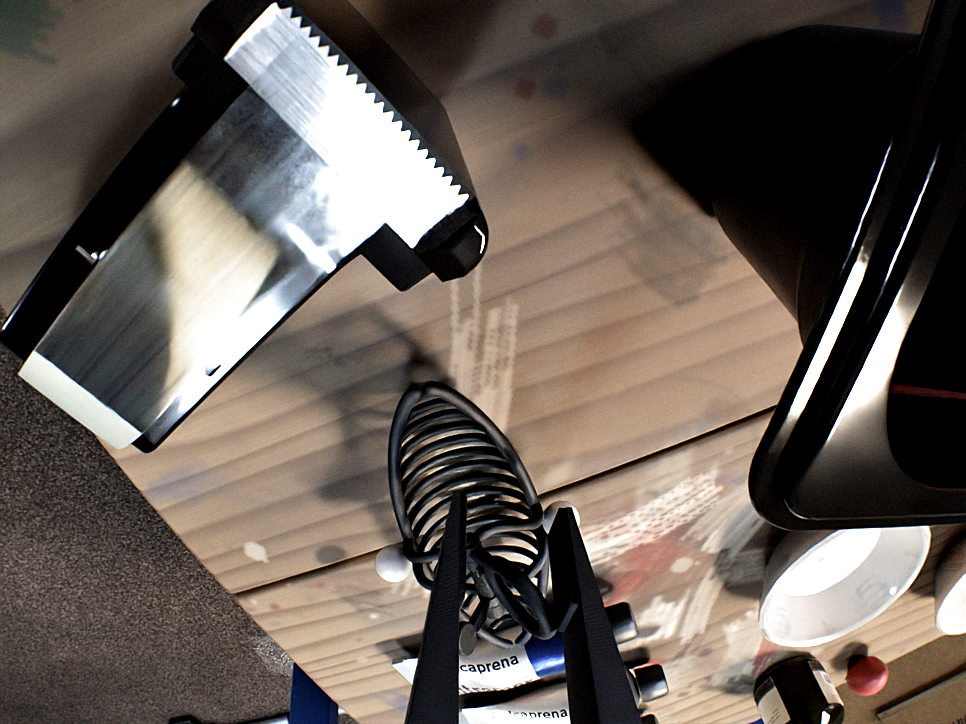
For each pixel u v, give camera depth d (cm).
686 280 19.4
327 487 21.7
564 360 20.3
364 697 28.7
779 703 30.7
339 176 8.5
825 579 28.0
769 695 31.5
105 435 12.0
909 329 15.9
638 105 16.5
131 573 125.0
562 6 14.9
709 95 16.5
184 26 13.9
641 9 15.1
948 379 14.1
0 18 12.9
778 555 25.3
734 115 15.3
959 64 7.0
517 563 23.5
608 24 15.3
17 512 113.3
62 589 125.6
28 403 101.3
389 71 10.2
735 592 28.1
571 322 19.6
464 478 21.9
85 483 111.6
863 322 8.8
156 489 20.9
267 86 7.7
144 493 20.9
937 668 157.2
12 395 100.0
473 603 25.8
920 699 151.3
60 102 14.2
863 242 8.4
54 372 10.8
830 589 28.2
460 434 20.7
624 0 15.0
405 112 8.5
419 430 20.9
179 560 124.4
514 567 16.6
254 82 7.7
